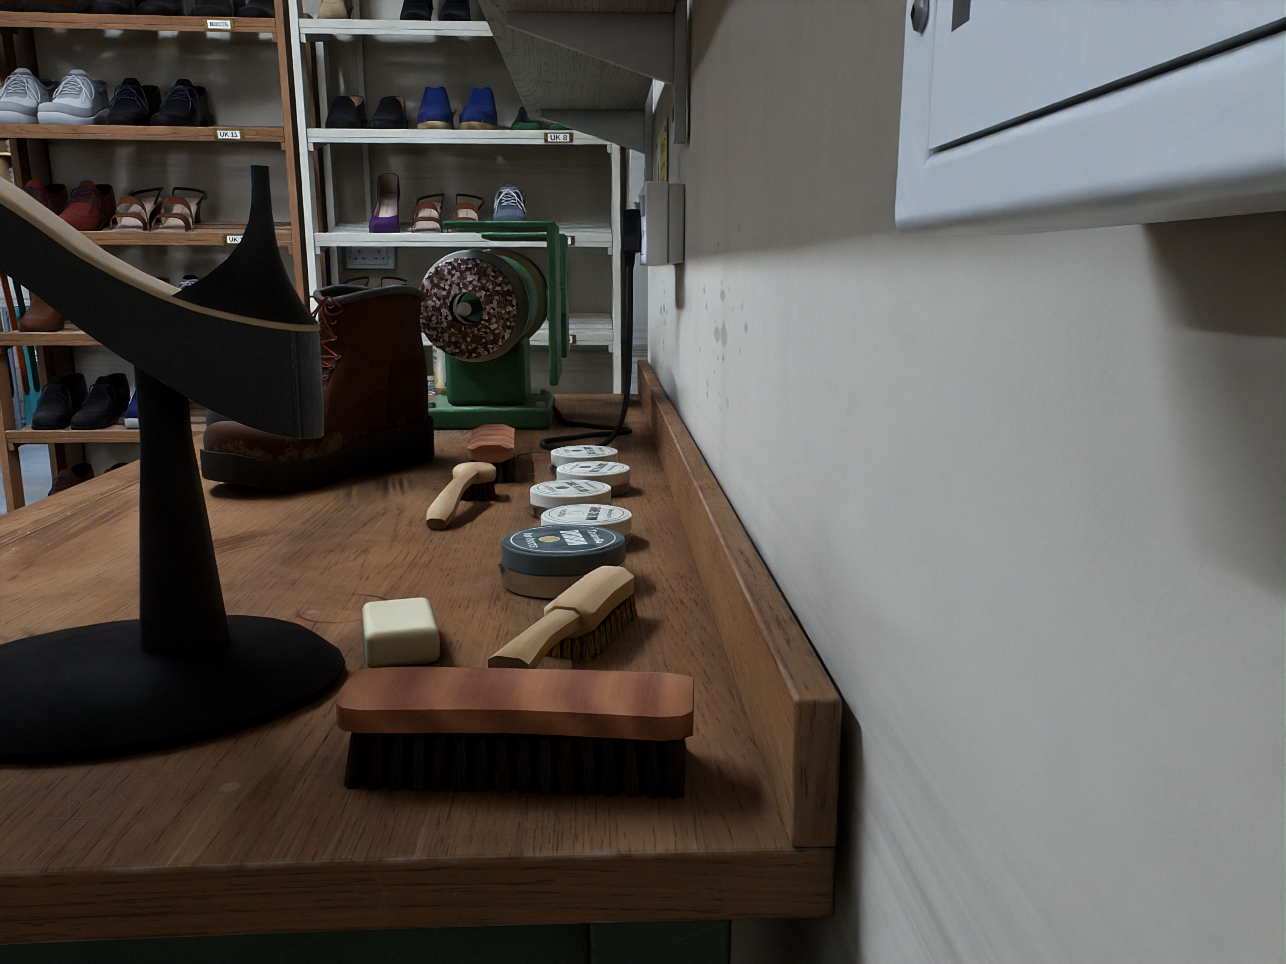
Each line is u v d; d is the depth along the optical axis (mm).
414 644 574
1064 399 215
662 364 1521
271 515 937
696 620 653
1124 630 191
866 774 377
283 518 925
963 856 278
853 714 395
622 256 3339
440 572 758
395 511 951
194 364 496
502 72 3215
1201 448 167
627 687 445
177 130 2868
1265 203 101
